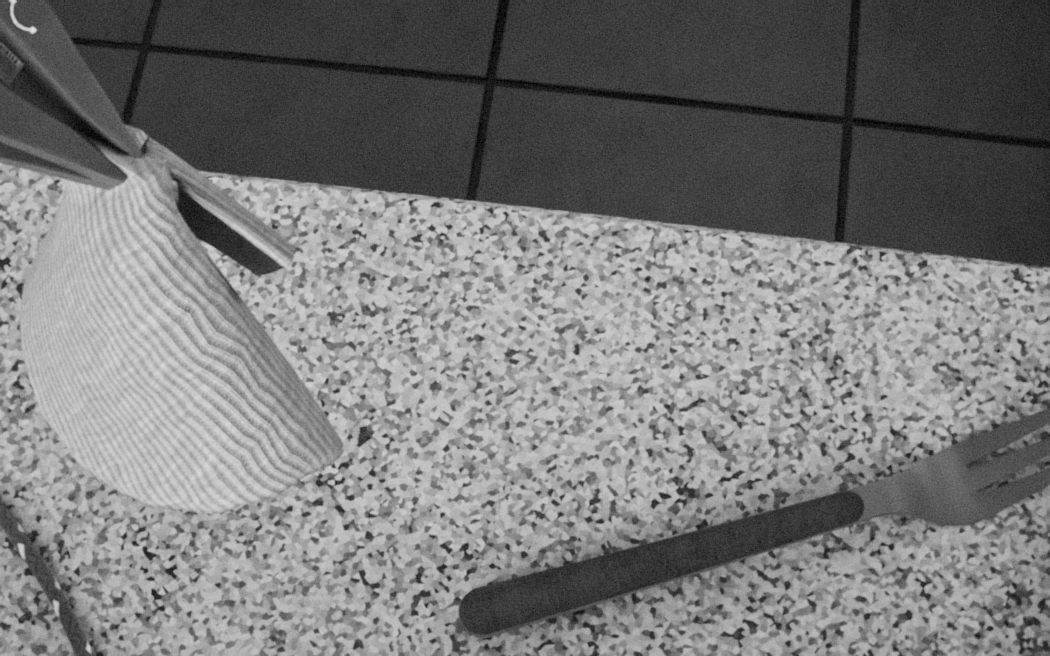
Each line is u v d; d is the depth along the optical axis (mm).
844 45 1742
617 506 606
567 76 1735
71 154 371
